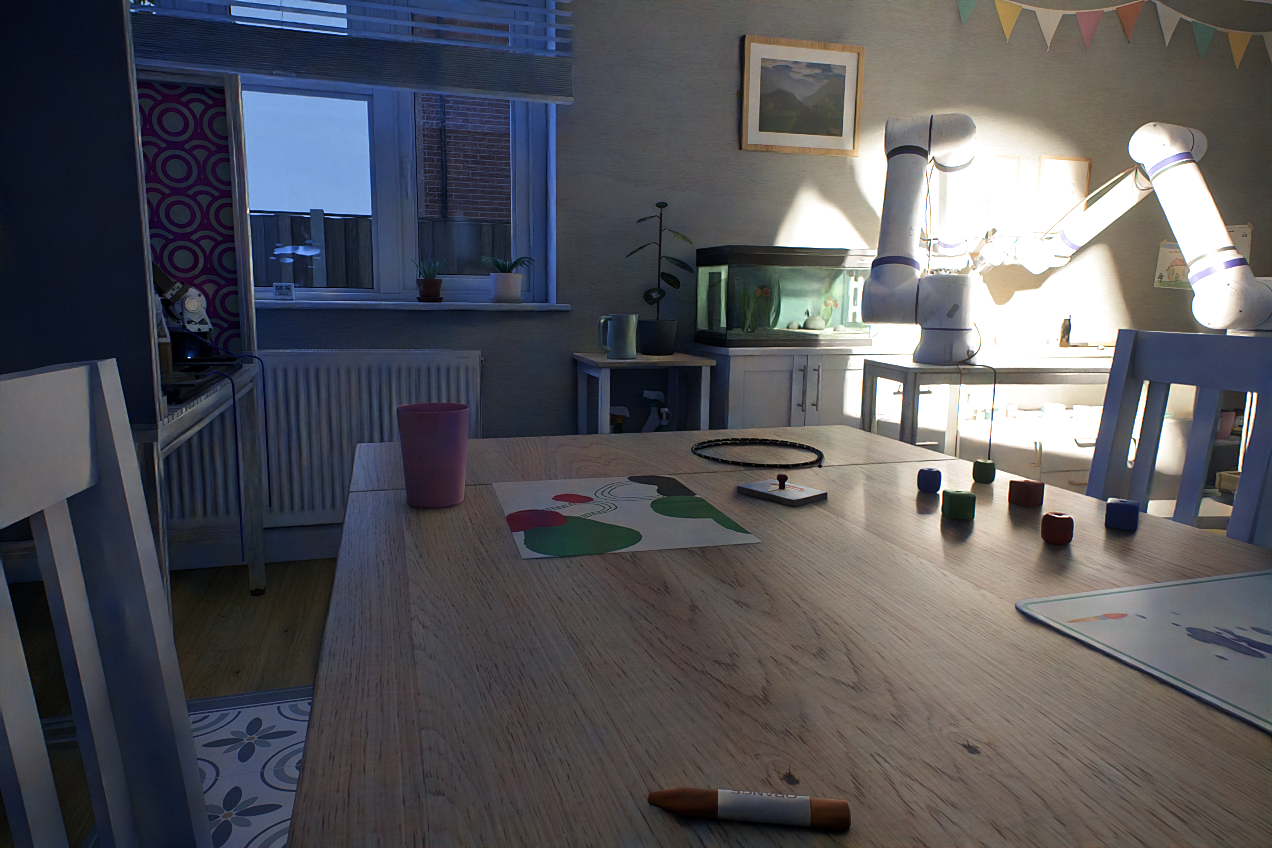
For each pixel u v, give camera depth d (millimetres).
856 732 419
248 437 2545
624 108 3068
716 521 797
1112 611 581
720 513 826
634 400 3246
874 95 3353
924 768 388
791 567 668
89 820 1521
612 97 3049
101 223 1317
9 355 1306
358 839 334
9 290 1294
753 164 3246
